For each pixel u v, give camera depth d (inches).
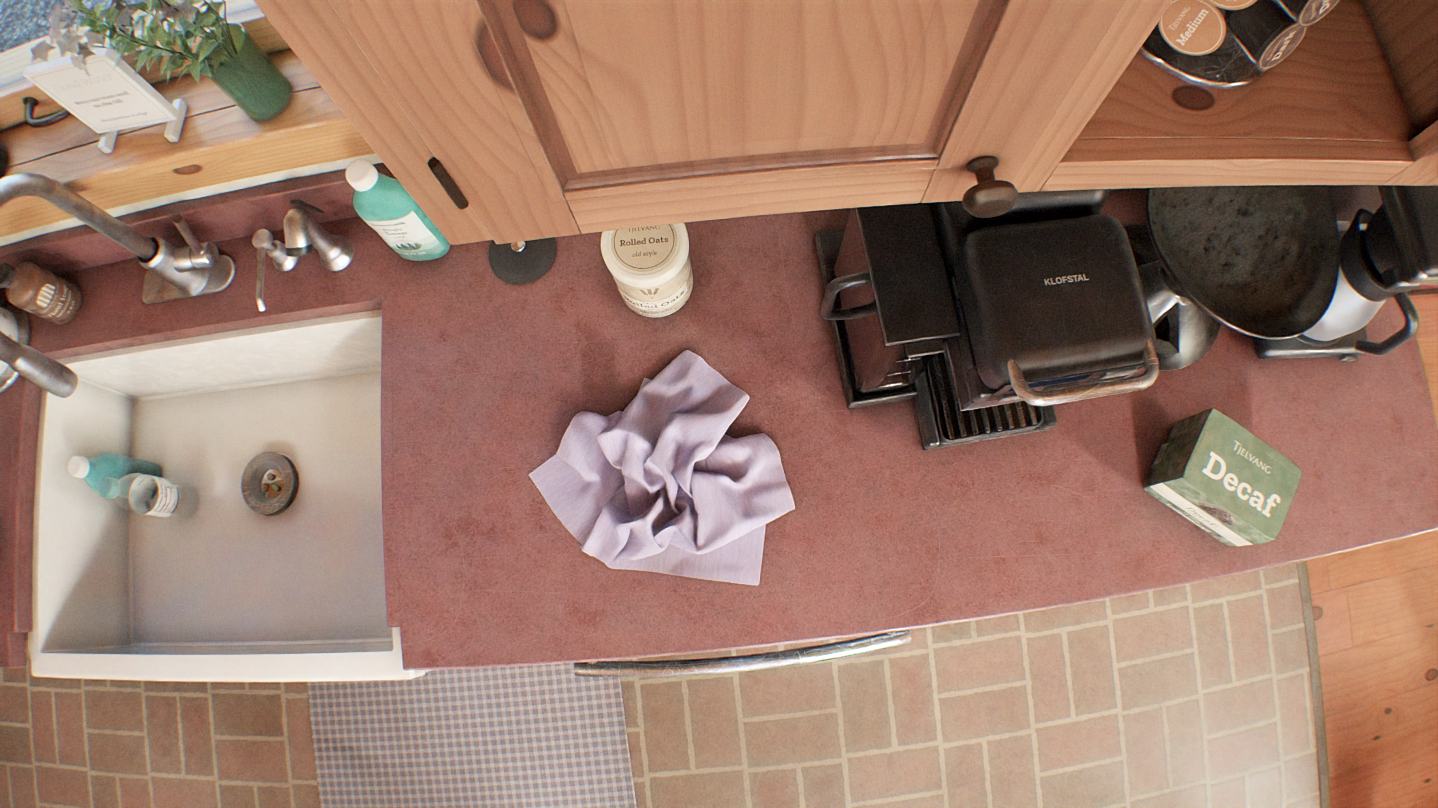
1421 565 71.60
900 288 29.57
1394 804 66.05
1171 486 35.56
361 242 41.34
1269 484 33.99
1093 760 68.45
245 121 30.88
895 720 69.68
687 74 14.16
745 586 37.35
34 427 40.28
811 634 36.84
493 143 15.61
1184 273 30.98
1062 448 38.62
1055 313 26.69
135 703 69.61
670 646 36.76
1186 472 34.17
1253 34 18.98
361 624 46.87
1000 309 26.82
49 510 40.52
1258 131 20.57
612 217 19.63
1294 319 30.32
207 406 49.99
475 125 14.88
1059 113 17.76
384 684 70.27
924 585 37.27
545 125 15.70
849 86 15.00
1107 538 37.62
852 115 16.05
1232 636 70.65
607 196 18.50
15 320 40.14
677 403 39.07
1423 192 27.09
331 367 49.24
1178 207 31.94
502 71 13.35
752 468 37.82
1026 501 38.07
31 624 37.93
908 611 37.01
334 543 47.97
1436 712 68.01
